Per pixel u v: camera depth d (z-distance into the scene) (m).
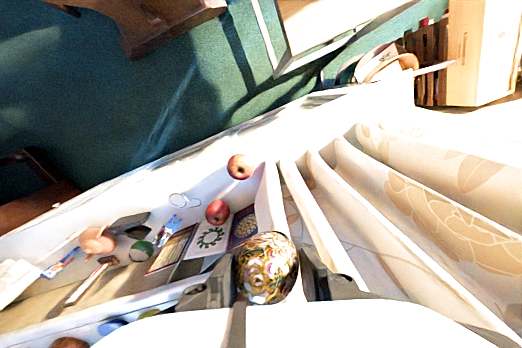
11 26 0.875
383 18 0.632
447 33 0.642
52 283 0.657
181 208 0.520
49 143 1.127
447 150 0.220
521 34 0.505
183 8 0.730
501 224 0.190
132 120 1.074
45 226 0.542
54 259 0.604
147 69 0.961
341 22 0.420
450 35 0.581
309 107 0.760
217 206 0.460
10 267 0.565
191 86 0.999
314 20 0.418
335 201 0.307
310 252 0.111
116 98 1.020
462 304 0.108
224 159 0.456
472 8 0.505
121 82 0.986
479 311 0.101
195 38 0.905
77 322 0.442
